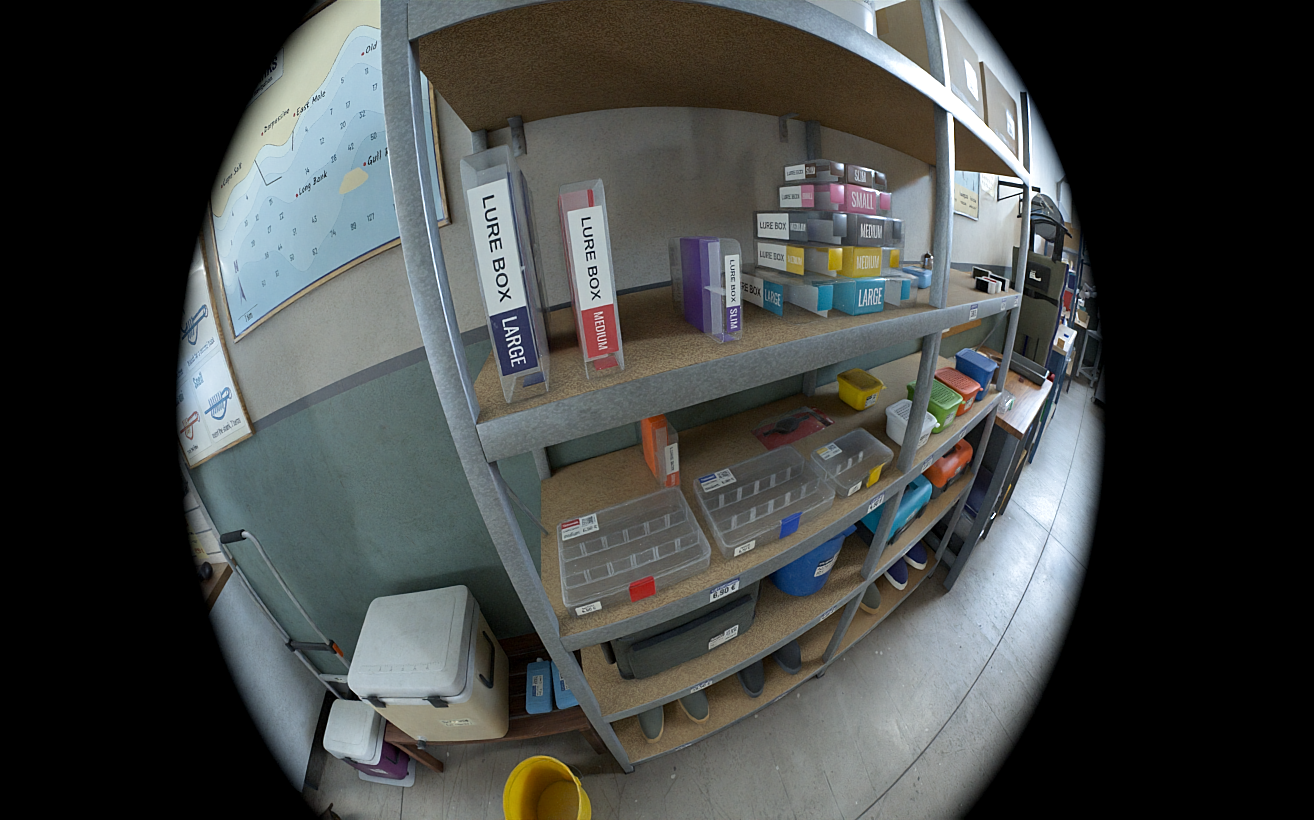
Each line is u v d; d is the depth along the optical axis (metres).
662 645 0.635
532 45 0.289
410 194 0.220
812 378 0.961
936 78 0.302
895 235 0.430
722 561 0.562
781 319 0.462
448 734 0.687
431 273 0.252
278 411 0.555
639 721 0.934
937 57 0.278
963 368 0.816
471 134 0.503
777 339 0.395
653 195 0.686
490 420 0.319
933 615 1.053
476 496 0.344
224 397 0.450
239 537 0.450
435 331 0.271
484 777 0.851
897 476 0.627
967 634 0.891
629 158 0.641
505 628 1.053
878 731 0.785
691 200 0.711
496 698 0.771
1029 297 1.043
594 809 0.788
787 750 0.861
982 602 0.959
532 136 0.570
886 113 0.492
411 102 0.188
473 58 0.272
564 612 0.514
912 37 0.334
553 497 0.767
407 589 0.879
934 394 0.725
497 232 0.269
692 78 0.464
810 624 0.748
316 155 0.399
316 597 0.781
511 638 1.052
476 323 0.680
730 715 0.943
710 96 0.555
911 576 1.160
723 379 0.377
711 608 0.677
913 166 0.820
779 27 0.280
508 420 0.323
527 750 0.967
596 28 0.285
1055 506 1.060
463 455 0.323
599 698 0.673
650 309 0.593
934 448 0.664
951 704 0.708
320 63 0.312
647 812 0.772
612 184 0.655
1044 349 0.997
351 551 0.770
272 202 0.381
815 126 0.666
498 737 0.741
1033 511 1.150
